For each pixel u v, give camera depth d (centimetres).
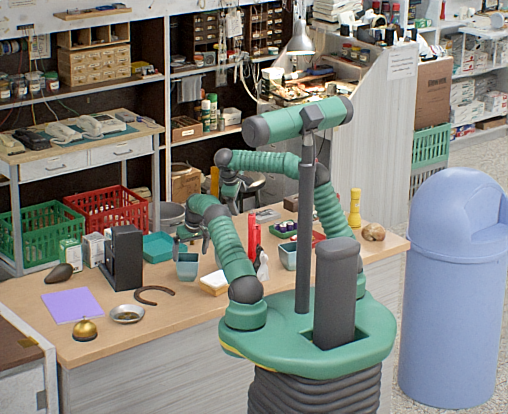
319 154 700.8
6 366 356.7
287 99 661.4
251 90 716.7
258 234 428.9
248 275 347.6
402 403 507.8
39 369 367.0
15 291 407.8
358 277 367.3
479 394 505.4
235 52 681.8
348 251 333.8
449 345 492.8
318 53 709.7
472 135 839.8
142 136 587.2
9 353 362.3
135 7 613.6
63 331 381.1
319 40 707.0
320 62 713.1
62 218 647.1
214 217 364.1
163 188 666.5
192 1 637.3
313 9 694.7
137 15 616.0
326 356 334.9
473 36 833.0
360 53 705.5
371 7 753.5
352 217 468.9
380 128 665.3
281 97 665.1
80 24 594.3
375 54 695.1
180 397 405.0
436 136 728.3
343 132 645.8
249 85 714.4
